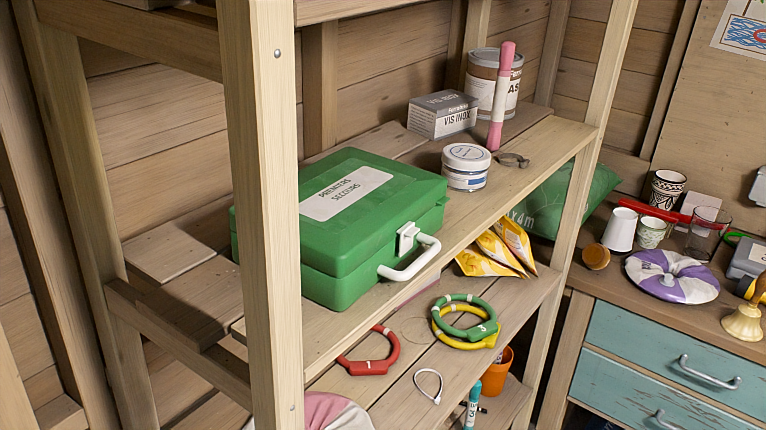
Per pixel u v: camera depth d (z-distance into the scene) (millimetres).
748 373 1252
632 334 1384
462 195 888
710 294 1327
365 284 660
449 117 1064
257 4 360
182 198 854
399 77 1211
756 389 1255
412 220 712
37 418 761
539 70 1837
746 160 1566
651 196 1676
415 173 776
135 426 813
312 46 931
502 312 1215
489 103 1156
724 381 1292
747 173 1577
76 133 602
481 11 1227
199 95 817
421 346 1115
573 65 1812
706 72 1543
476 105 1105
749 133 1538
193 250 727
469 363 1082
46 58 553
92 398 785
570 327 1488
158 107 770
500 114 1005
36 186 627
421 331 1152
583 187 1241
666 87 1633
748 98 1509
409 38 1192
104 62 690
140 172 781
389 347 1109
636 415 1465
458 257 1317
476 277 1317
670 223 1577
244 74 387
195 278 678
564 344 1519
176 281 671
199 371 619
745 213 1618
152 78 748
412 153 1014
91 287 702
